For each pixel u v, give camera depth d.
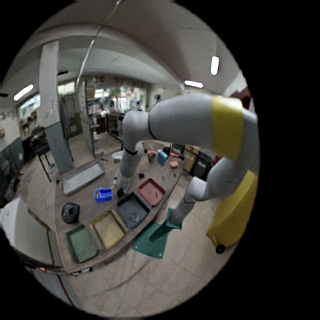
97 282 0.277
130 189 0.502
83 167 0.689
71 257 0.142
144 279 0.328
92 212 0.375
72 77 2.980
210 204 0.821
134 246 0.720
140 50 1.345
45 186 1.391
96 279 0.312
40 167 2.014
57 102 1.003
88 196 0.457
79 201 0.420
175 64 2.000
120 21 0.480
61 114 1.167
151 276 0.345
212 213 0.660
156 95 6.635
